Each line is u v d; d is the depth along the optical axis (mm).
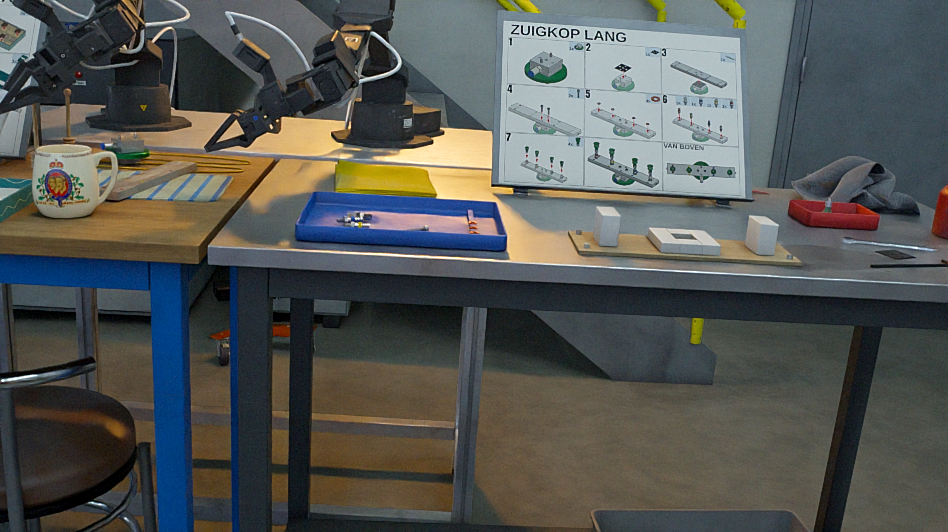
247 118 1347
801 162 4023
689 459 2633
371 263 1160
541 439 2689
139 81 1944
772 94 3944
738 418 2918
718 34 1656
